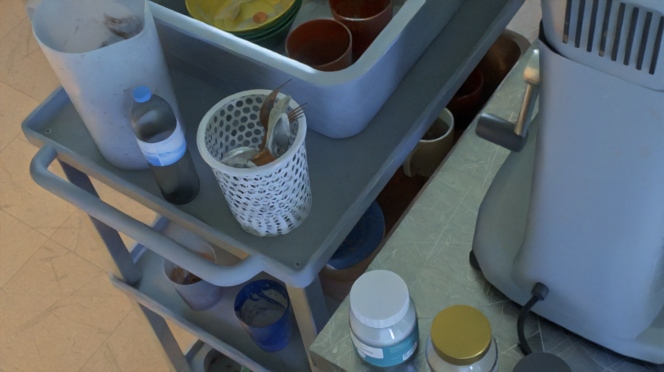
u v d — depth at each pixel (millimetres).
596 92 699
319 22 1280
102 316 2106
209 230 1077
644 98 674
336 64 1230
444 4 1192
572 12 643
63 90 1244
